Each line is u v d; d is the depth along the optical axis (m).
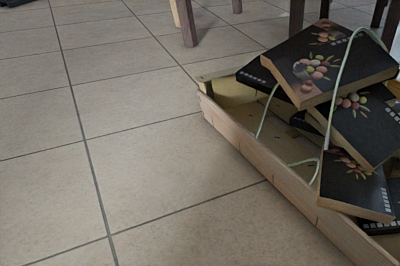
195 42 0.837
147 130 0.548
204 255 0.362
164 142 0.522
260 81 0.489
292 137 0.532
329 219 0.350
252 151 0.450
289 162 0.478
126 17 1.025
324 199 0.317
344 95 0.394
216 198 0.429
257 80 0.490
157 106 0.609
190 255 0.362
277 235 0.384
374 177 0.378
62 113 0.586
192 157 0.494
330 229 0.360
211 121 0.548
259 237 0.382
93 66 0.741
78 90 0.653
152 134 0.539
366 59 0.387
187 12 0.768
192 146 0.515
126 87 0.665
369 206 0.323
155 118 0.577
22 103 0.611
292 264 0.355
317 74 0.377
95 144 0.516
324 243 0.376
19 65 0.740
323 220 0.364
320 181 0.342
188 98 0.633
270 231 0.389
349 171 0.375
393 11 0.636
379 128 0.384
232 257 0.361
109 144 0.517
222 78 0.541
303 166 0.471
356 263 0.347
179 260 0.357
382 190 0.357
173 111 0.596
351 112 0.387
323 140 0.521
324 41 0.439
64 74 0.708
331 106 0.368
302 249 0.370
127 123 0.563
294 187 0.388
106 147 0.511
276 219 0.403
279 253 0.365
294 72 0.381
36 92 0.644
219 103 0.575
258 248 0.370
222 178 0.459
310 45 0.434
